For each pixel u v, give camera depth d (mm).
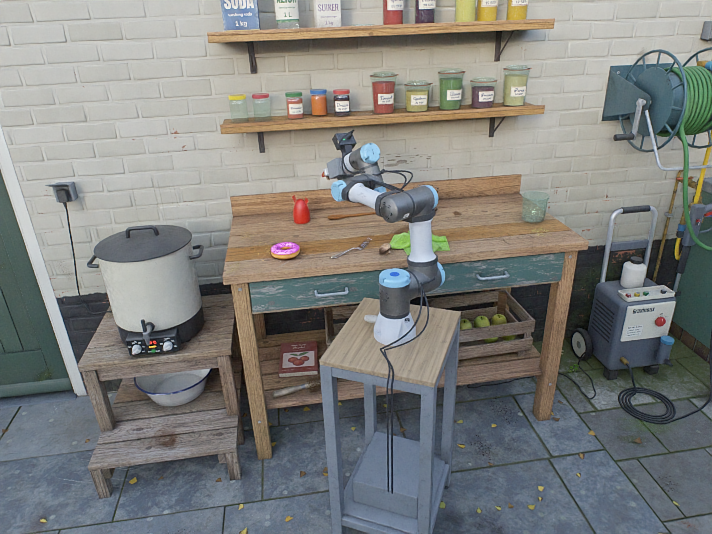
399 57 2169
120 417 2218
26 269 2354
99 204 2240
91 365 2009
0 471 2193
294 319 2623
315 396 2162
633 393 2475
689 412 2370
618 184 2576
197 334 2173
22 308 2442
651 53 2096
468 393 2543
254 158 2256
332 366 1495
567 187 2541
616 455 2158
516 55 2236
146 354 2054
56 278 2350
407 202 1452
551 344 2172
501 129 2366
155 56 2035
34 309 2440
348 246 1987
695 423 2307
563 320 2128
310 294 1884
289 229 2167
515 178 2455
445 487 2028
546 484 2041
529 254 1938
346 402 2517
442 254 1893
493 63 2239
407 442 1924
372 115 2052
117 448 2057
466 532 1865
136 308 1968
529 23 1992
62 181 2179
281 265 1856
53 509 2011
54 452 2280
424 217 1505
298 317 2622
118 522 1950
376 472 1803
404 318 1544
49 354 2550
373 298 1930
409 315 1563
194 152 2210
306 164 2301
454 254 1892
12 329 2479
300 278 1851
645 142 2499
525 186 2503
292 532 1888
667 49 2322
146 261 1896
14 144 2092
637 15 2240
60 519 1969
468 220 2190
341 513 1767
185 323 2080
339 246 1990
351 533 1876
